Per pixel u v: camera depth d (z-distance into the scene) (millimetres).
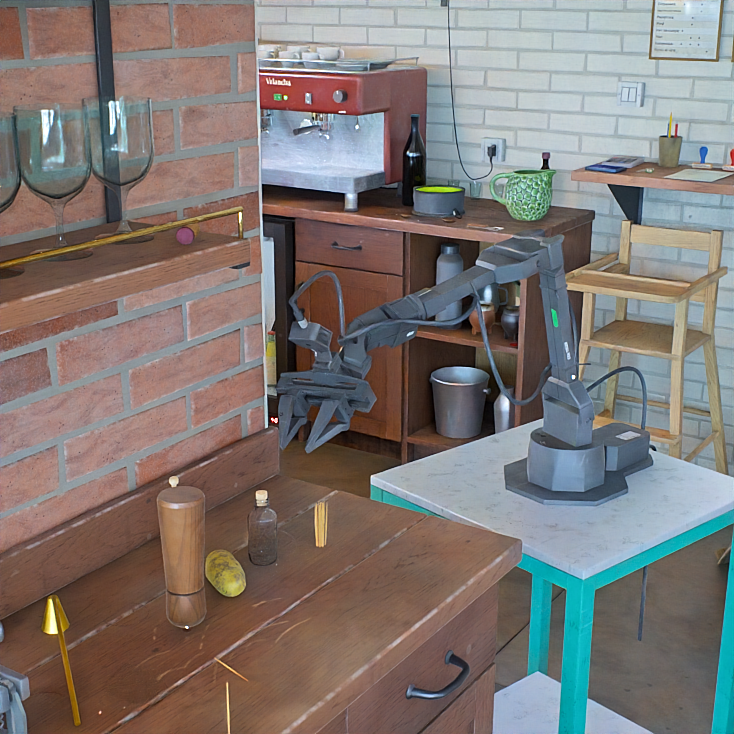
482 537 1722
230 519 1777
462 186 4472
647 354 3771
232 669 1384
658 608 3347
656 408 4276
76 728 1280
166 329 1693
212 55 1678
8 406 1481
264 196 4445
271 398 4517
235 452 1833
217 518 1781
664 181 3704
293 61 4140
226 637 1458
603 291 3612
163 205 1649
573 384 1994
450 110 4416
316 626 1483
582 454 2001
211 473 1793
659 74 3962
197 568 1428
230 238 1454
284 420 1697
